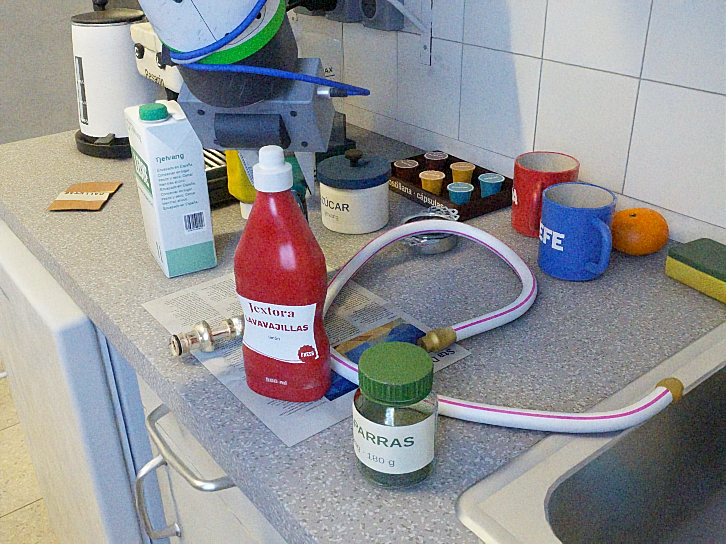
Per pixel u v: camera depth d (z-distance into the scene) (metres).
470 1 1.061
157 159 0.790
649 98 0.885
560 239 0.810
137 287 0.838
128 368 0.976
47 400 1.100
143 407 0.946
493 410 0.607
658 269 0.852
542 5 0.965
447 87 1.152
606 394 0.649
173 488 0.951
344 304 0.794
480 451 0.587
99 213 1.030
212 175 1.023
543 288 0.818
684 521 0.735
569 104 0.980
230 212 1.024
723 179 0.843
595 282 0.827
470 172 1.067
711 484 0.756
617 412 0.595
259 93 0.594
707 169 0.855
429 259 0.886
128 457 1.044
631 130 0.919
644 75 0.881
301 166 0.743
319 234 0.954
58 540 1.675
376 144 1.275
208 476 0.809
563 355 0.703
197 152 0.808
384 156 1.219
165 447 0.760
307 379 0.628
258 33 0.547
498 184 1.022
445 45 1.127
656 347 0.711
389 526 0.521
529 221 0.885
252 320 0.618
